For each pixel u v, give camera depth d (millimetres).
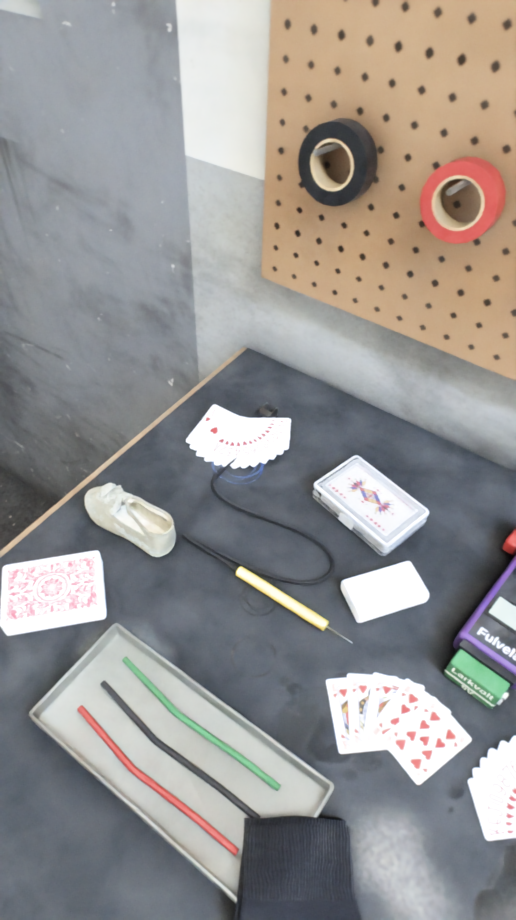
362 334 679
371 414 716
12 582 549
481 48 425
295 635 535
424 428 711
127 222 796
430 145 488
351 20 464
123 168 738
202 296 799
